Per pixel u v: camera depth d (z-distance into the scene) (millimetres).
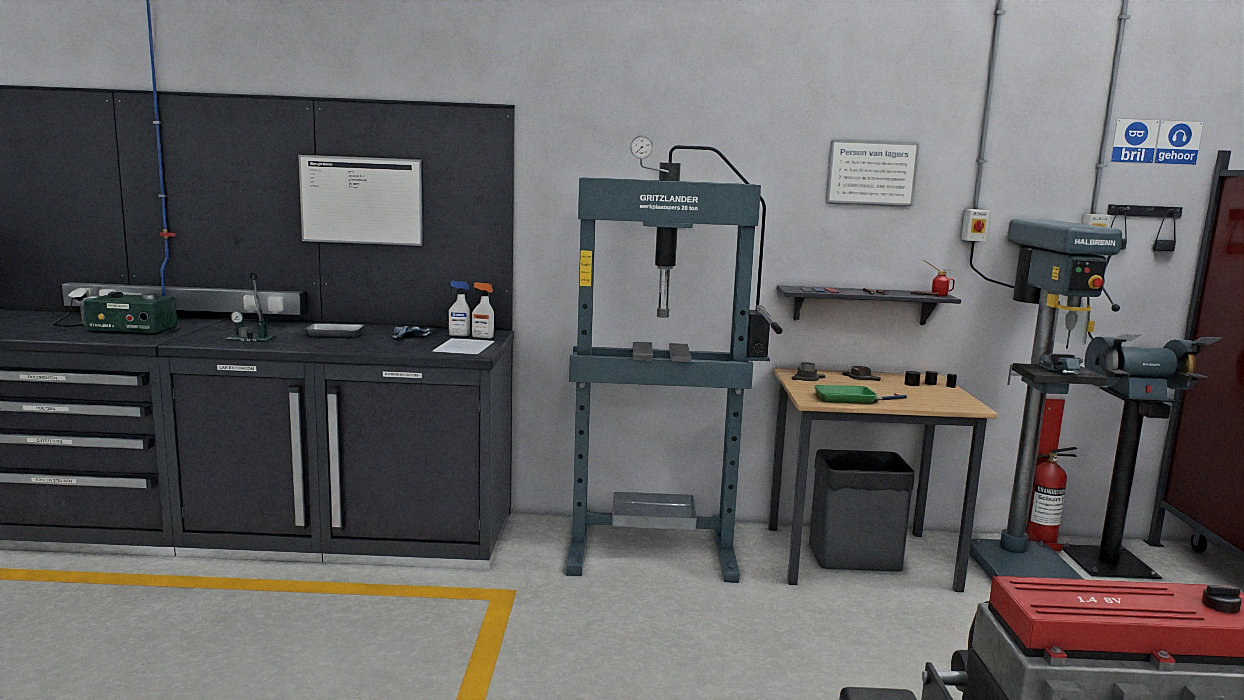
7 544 3969
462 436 3834
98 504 3927
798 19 4071
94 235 4313
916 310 4359
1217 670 1364
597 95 4157
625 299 4367
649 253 4316
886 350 4405
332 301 4368
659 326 4394
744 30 4084
